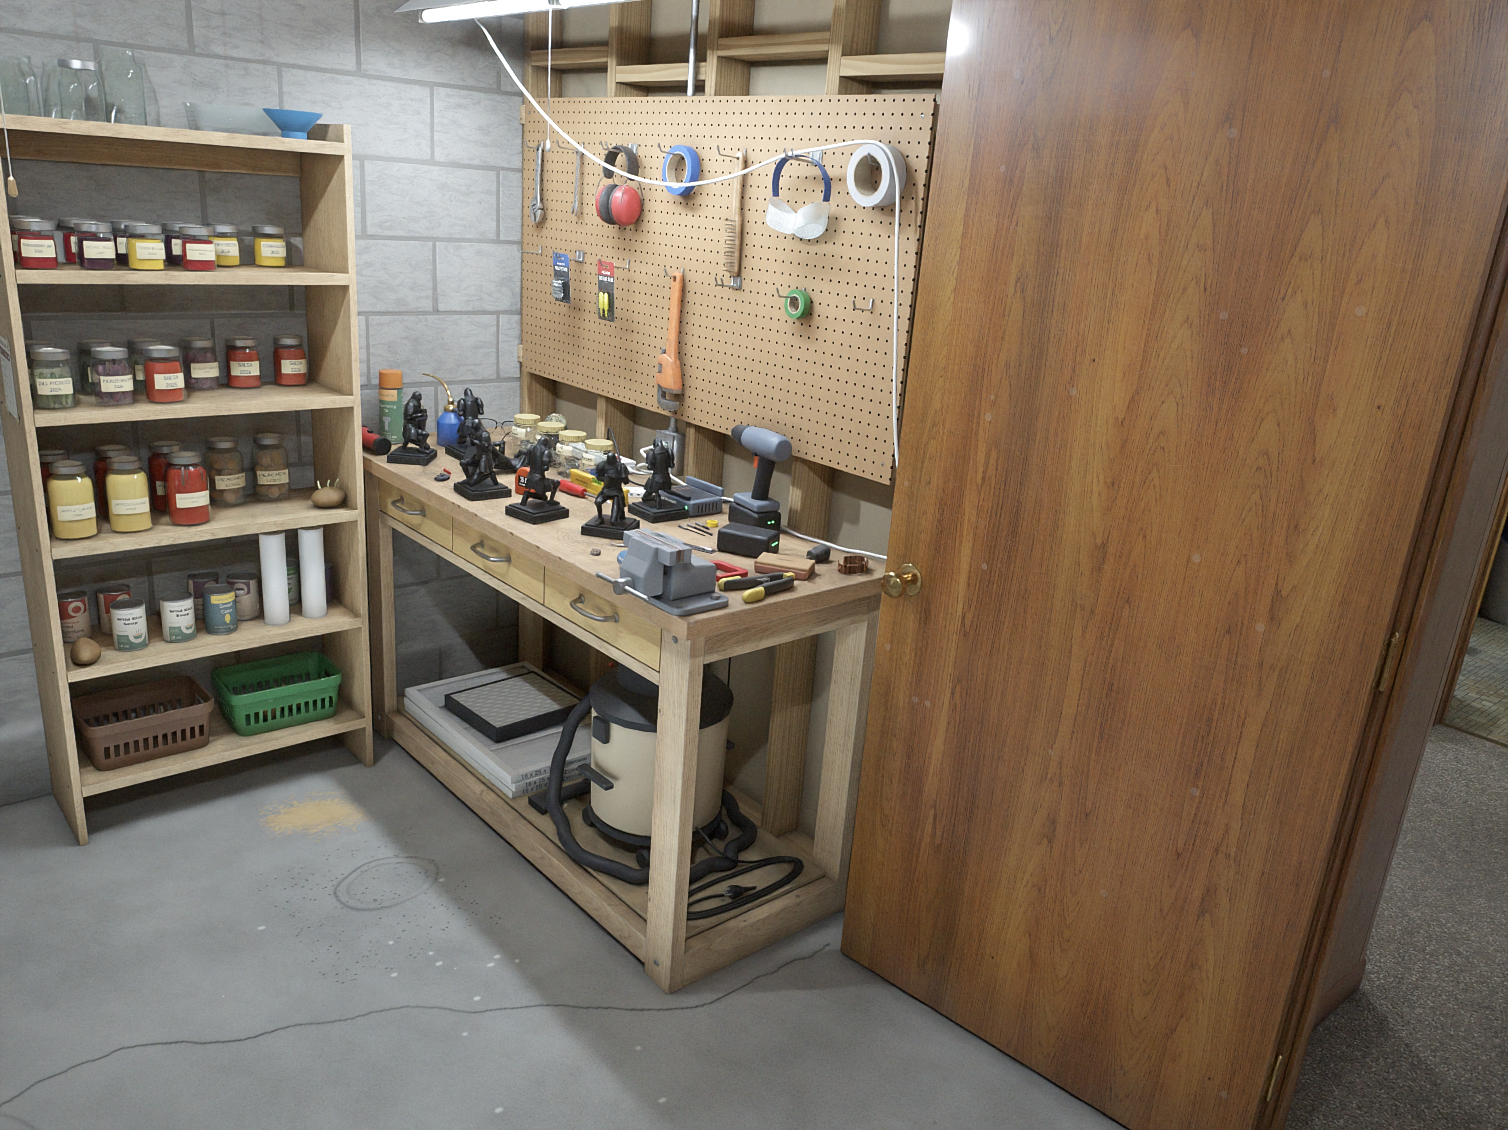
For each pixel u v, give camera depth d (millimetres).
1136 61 1767
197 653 2816
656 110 2774
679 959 2407
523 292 3369
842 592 2315
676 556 2046
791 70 2609
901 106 2213
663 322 2885
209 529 2748
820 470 2673
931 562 2208
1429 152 1527
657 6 2927
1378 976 2656
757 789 3126
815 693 2884
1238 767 1866
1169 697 1925
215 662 3160
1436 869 3128
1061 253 1909
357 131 2998
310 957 2447
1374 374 1622
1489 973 2699
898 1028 2372
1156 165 1776
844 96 2317
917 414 2166
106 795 2993
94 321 2729
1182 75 1724
